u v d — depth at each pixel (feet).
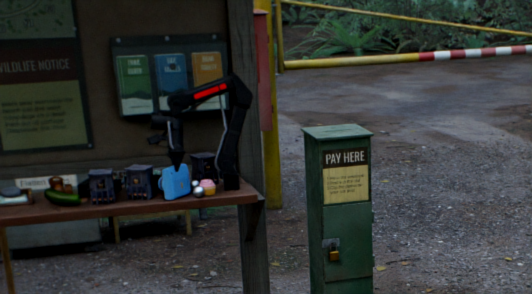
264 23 21.019
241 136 13.331
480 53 23.998
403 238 21.184
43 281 18.984
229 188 12.706
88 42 12.483
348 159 13.324
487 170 26.863
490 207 23.345
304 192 25.043
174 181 12.233
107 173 12.045
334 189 13.394
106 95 12.743
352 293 13.972
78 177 19.953
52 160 12.782
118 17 12.503
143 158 13.075
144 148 13.098
